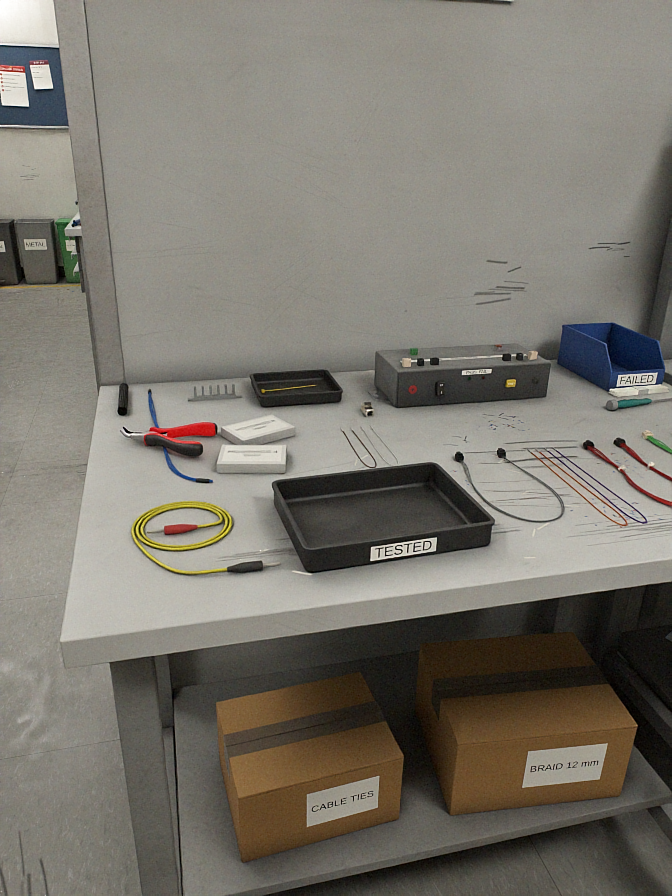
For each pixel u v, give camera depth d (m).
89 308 3.235
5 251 6.071
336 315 1.248
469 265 1.271
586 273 1.333
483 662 1.276
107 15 0.994
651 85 1.221
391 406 1.118
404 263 1.240
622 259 1.340
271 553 0.719
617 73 1.199
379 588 0.667
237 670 1.505
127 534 0.748
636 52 1.192
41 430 3.210
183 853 1.101
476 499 0.835
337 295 1.234
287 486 0.808
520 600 0.697
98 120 1.042
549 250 1.297
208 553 0.717
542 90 1.180
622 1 1.154
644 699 1.509
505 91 1.166
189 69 1.044
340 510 0.798
